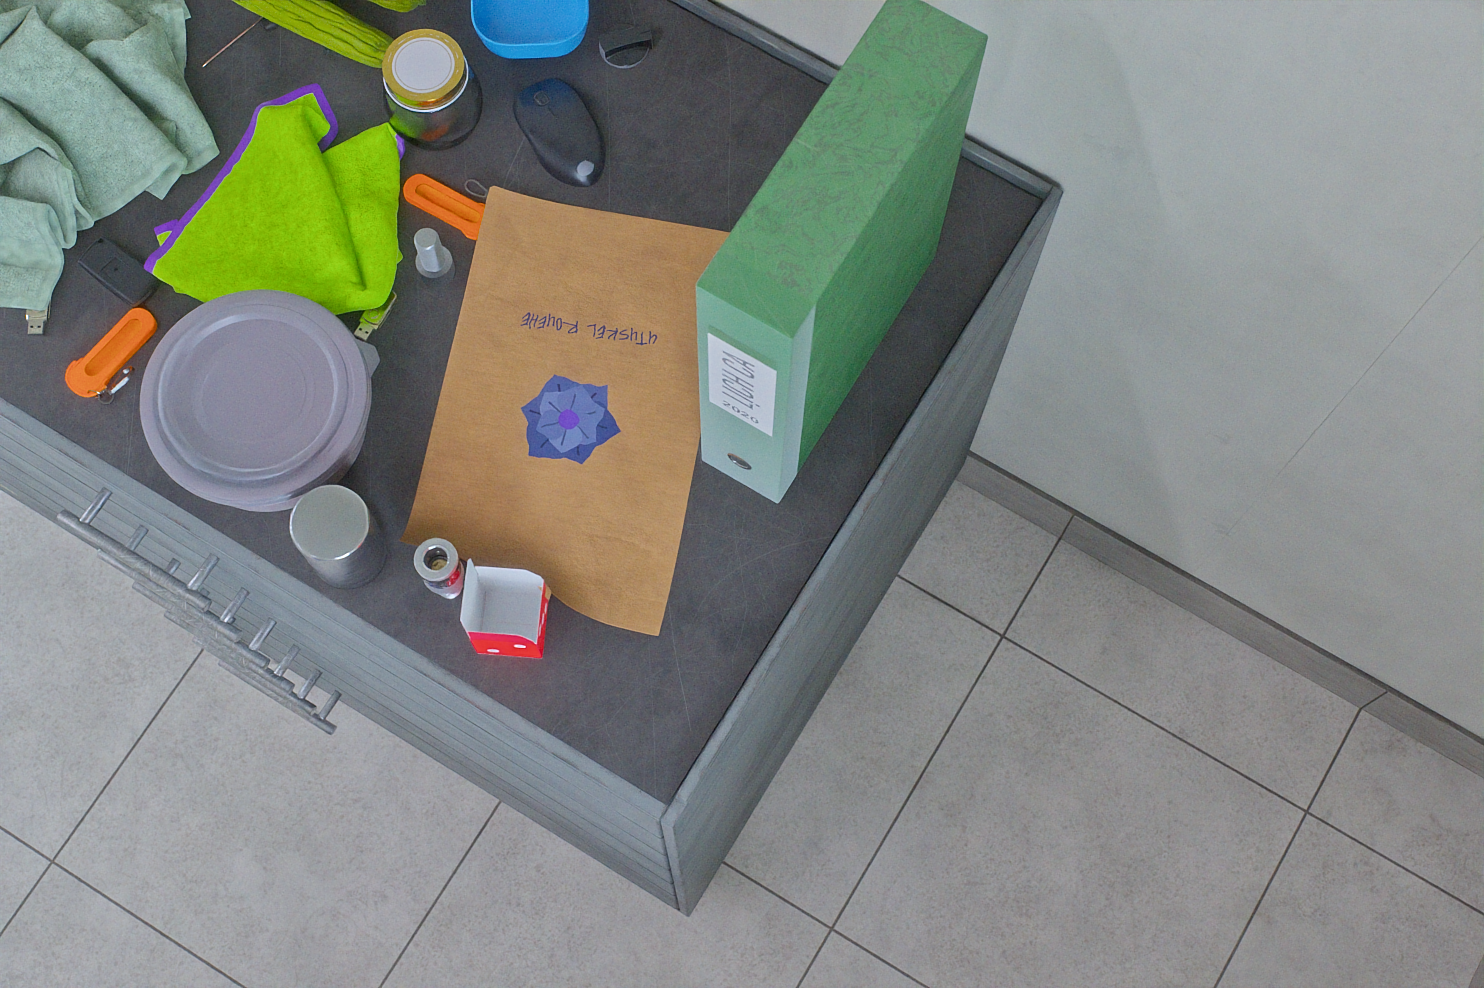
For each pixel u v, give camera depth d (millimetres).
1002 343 1946
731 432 1513
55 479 1875
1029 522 2440
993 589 2414
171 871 2312
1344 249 1543
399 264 1678
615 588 1588
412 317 1663
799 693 1963
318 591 1591
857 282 1384
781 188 1303
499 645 1541
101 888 2306
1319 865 2311
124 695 2376
